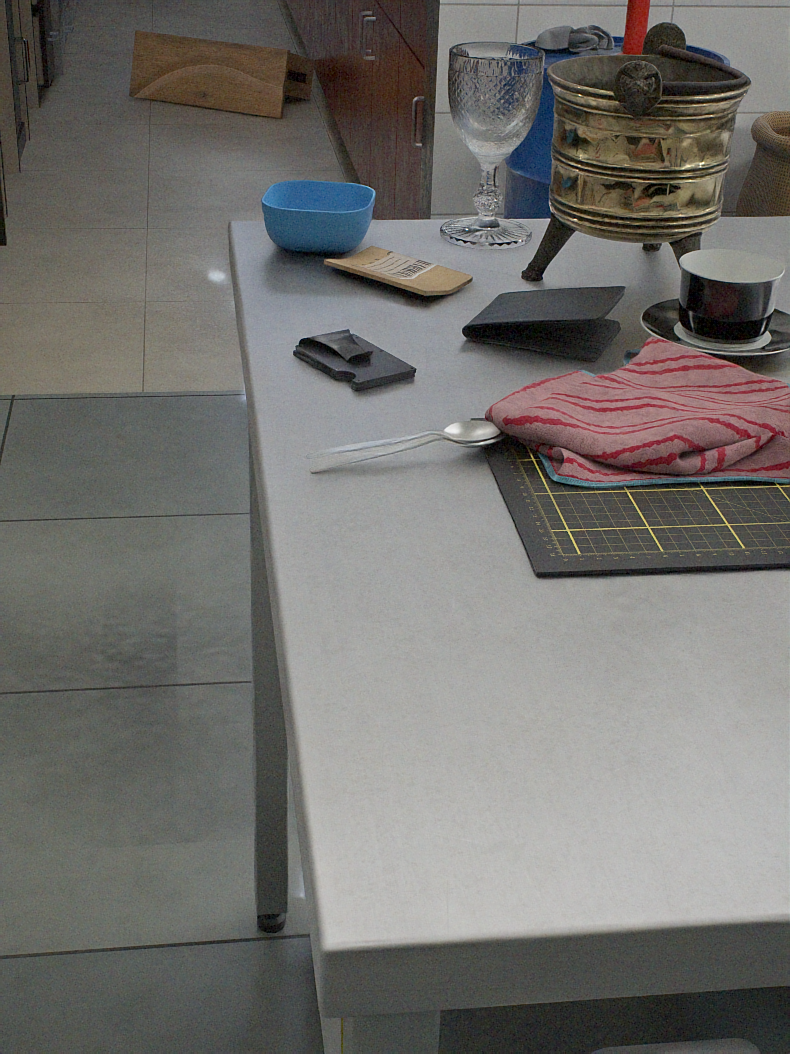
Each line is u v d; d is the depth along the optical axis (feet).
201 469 9.733
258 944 6.022
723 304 3.931
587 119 4.167
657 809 2.326
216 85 18.217
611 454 3.295
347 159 16.523
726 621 2.818
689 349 3.857
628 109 4.082
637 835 2.270
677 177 4.176
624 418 3.429
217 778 6.940
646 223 4.229
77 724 7.271
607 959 2.117
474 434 3.445
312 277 4.444
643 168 4.155
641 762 2.429
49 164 15.940
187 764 7.024
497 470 3.323
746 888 2.176
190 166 16.063
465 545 3.043
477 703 2.559
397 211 12.169
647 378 3.782
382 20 12.672
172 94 18.458
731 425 3.361
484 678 2.626
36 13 18.613
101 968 5.884
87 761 7.021
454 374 3.828
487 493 3.249
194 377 11.056
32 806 6.726
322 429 3.511
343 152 16.776
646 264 4.647
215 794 6.838
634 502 3.208
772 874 2.204
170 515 9.168
